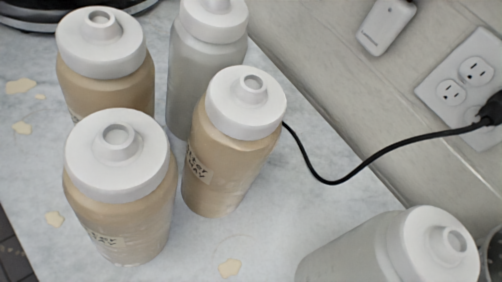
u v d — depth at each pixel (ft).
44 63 1.651
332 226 1.590
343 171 1.776
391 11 1.325
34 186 1.341
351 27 1.596
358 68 1.668
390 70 1.536
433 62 1.369
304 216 1.580
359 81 1.698
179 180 1.514
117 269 1.264
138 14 1.992
